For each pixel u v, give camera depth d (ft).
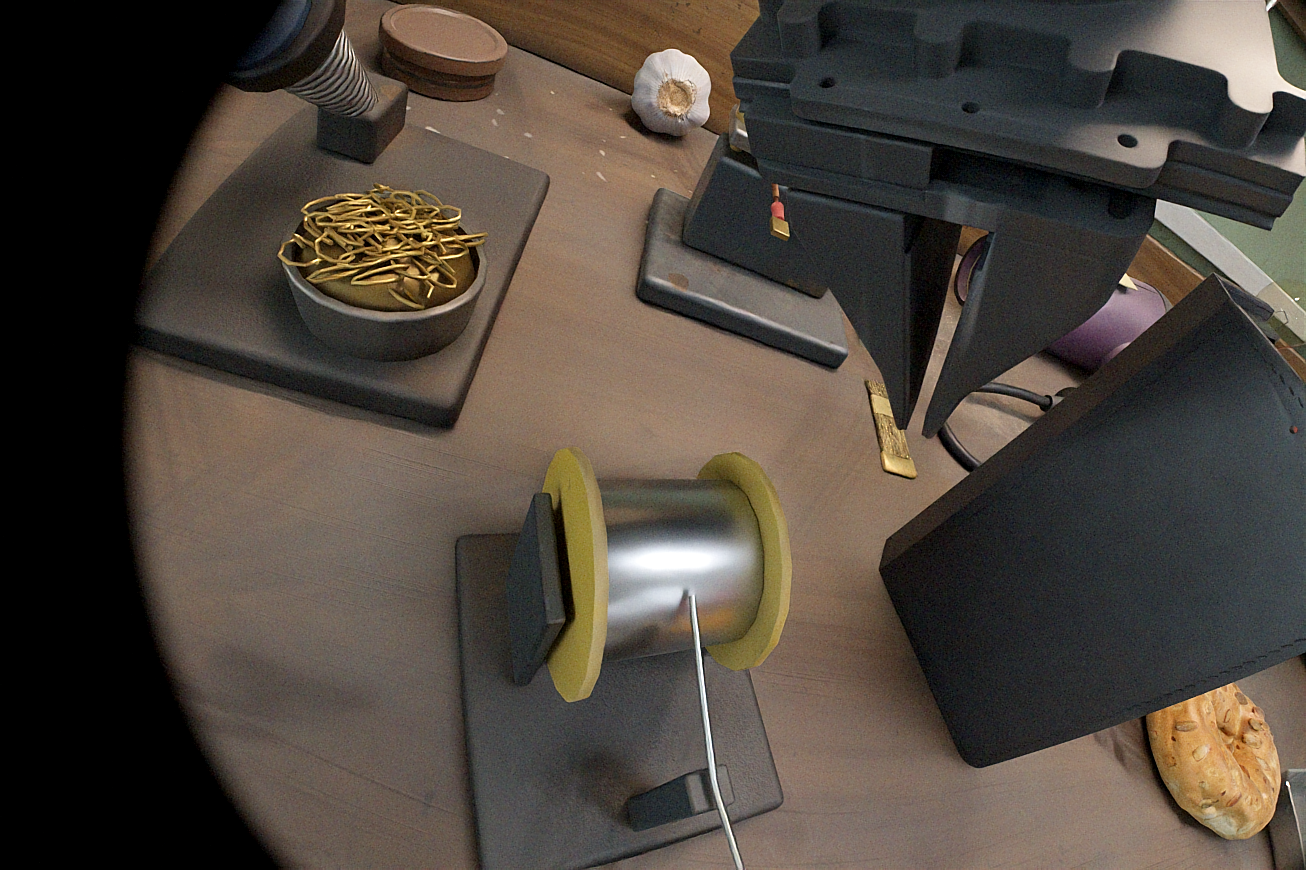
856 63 0.259
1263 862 0.803
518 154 0.931
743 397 0.850
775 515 0.432
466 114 0.927
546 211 0.879
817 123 0.271
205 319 0.472
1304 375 2.182
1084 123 0.228
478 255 0.598
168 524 0.403
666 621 0.400
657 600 0.390
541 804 0.422
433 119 0.878
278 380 0.510
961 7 0.242
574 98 1.131
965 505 0.665
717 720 0.531
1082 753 0.761
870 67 0.257
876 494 0.868
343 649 0.433
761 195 0.865
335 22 0.402
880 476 0.898
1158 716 0.825
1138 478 0.509
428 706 0.443
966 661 0.661
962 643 0.666
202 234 0.513
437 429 0.588
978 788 0.651
